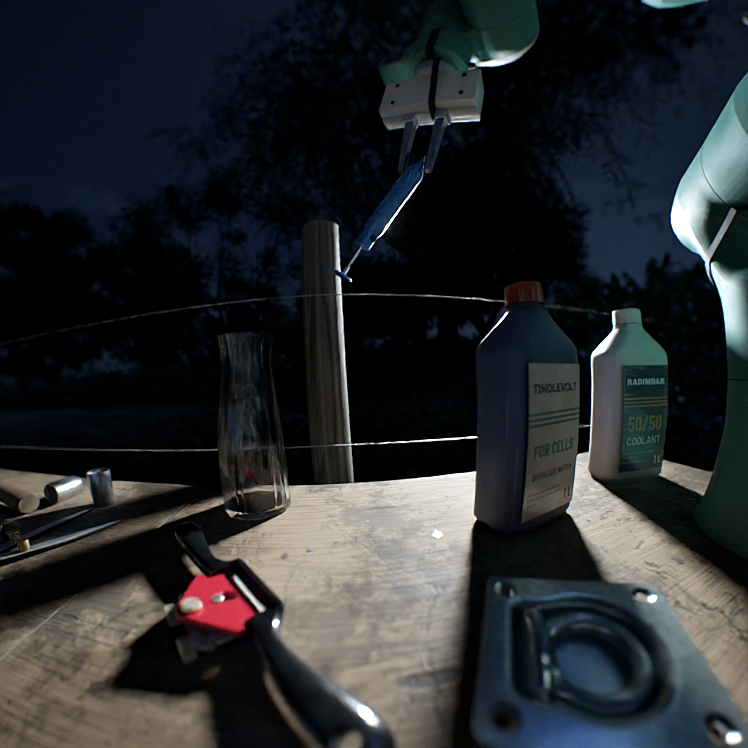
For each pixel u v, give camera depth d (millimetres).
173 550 194
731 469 126
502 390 208
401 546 216
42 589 109
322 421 492
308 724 63
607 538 176
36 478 300
